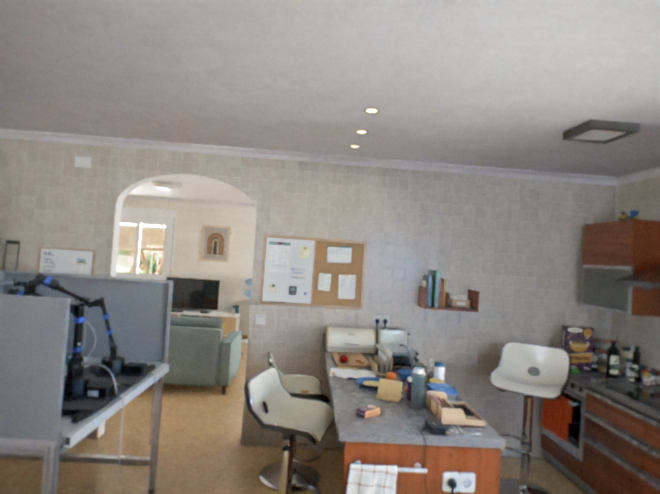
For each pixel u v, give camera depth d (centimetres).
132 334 314.1
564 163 372.2
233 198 790.0
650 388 332.9
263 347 396.3
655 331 360.5
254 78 233.4
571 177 412.2
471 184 409.5
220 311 860.1
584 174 408.8
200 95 265.1
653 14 152.9
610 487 314.8
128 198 854.0
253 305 396.8
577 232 414.1
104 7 172.4
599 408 331.8
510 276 409.8
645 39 169.3
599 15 155.6
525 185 412.3
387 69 211.4
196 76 235.9
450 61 198.7
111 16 178.9
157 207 857.5
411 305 404.3
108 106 298.9
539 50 183.3
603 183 415.4
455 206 408.3
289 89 245.7
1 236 386.0
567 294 412.6
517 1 150.7
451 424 219.2
